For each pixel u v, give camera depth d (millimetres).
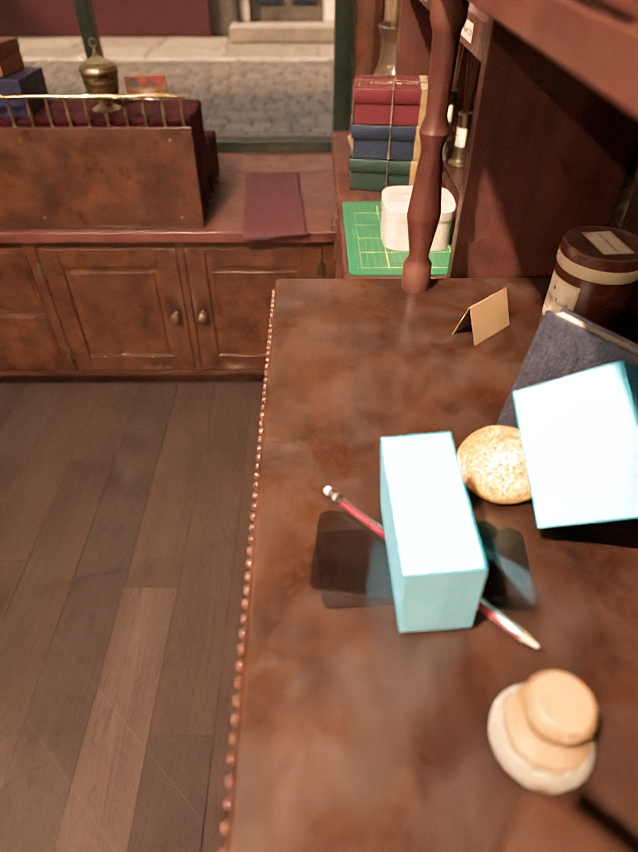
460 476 362
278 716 340
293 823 301
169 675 1227
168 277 1649
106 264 1621
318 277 1653
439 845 295
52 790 1070
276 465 489
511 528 441
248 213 1629
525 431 423
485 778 317
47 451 1717
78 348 1808
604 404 386
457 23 520
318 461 493
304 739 331
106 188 1490
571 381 402
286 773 318
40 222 1547
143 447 1730
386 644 373
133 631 1300
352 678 357
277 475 481
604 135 668
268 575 411
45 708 1177
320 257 1613
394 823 301
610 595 399
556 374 465
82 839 1015
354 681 356
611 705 345
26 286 1661
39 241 1555
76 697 1193
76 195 1501
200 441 1749
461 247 758
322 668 362
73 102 1515
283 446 506
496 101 644
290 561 419
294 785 314
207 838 1016
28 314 1727
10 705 1182
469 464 458
